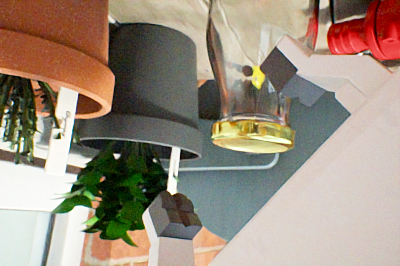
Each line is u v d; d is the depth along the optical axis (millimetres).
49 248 610
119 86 390
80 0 271
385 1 309
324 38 403
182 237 171
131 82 389
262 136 204
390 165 93
